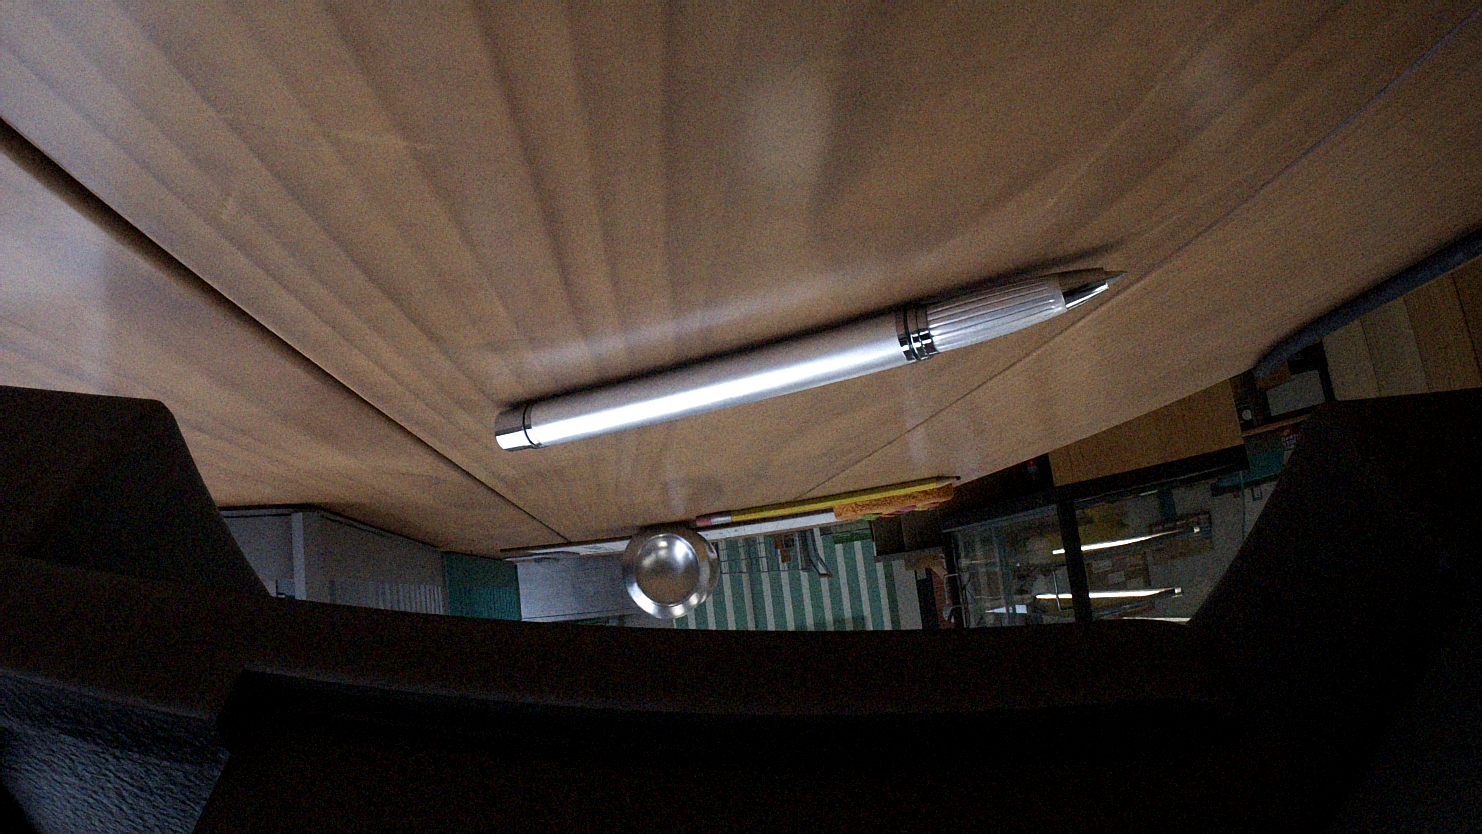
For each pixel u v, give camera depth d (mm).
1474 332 1284
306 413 219
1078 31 89
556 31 82
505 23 80
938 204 129
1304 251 184
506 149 102
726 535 963
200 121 91
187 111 89
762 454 369
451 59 85
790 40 87
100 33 76
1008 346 230
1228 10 86
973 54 91
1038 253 157
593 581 2074
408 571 591
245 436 241
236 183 104
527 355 184
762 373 188
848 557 7485
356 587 449
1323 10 87
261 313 147
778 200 122
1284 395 7495
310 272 131
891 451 424
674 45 86
